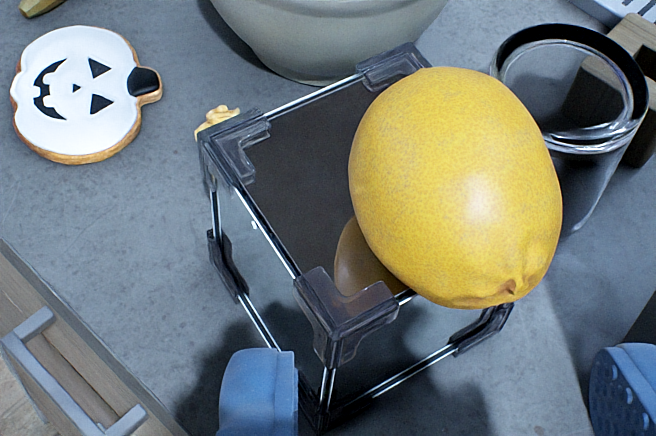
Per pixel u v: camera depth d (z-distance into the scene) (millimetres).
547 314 462
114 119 496
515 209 284
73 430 1040
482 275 289
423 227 288
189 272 462
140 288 455
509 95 308
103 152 490
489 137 289
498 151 287
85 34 529
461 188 284
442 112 294
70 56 522
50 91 507
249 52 545
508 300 302
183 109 518
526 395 437
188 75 532
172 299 453
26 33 542
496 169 285
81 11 554
